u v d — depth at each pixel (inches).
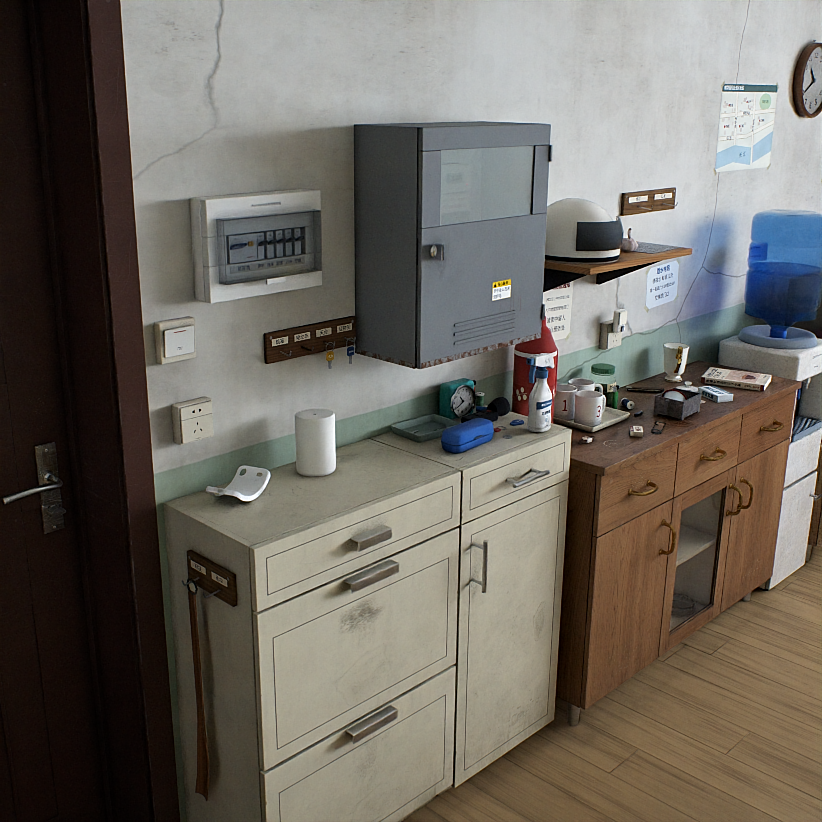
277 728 82.48
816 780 108.22
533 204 97.81
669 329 139.14
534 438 101.17
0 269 78.04
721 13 131.17
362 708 89.72
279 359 89.90
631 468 109.32
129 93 74.58
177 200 79.48
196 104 78.81
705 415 121.67
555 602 109.22
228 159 82.04
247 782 84.67
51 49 74.61
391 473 91.64
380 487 88.39
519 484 96.54
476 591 98.27
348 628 86.05
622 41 116.97
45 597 87.10
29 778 89.98
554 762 111.04
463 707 101.03
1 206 77.02
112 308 76.98
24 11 75.02
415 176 86.66
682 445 116.63
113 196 75.00
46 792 91.60
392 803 96.02
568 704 117.00
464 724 101.82
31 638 87.11
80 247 77.73
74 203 76.96
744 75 138.91
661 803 104.66
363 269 93.76
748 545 136.74
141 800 91.51
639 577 116.13
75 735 92.40
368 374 98.98
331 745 87.79
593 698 114.58
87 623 90.45
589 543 108.13
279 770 83.74
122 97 73.77
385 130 88.02
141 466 81.94
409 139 86.24
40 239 79.83
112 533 84.13
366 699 89.84
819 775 109.02
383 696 91.48
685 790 106.64
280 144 85.42
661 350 138.82
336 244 92.35
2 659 85.54
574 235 104.40
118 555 84.20
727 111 137.61
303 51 85.01
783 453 138.50
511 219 95.91
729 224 144.99
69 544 87.68
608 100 117.50
